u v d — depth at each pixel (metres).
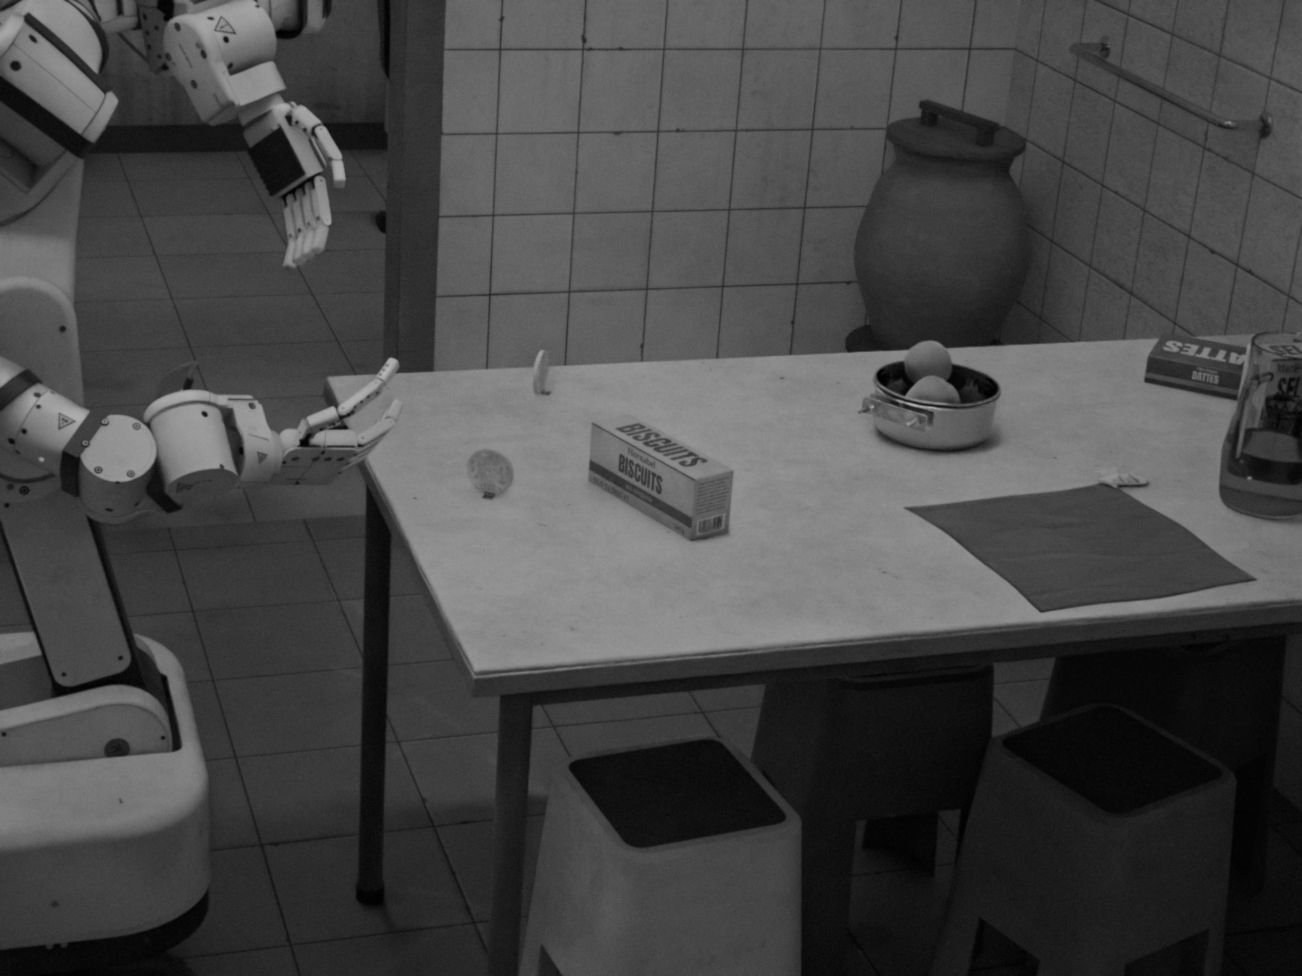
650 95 4.098
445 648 3.843
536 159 4.079
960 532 2.577
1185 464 2.820
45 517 2.620
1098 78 3.996
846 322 4.408
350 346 5.148
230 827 3.289
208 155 6.497
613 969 2.553
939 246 3.954
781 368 3.033
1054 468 2.777
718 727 3.660
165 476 2.335
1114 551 2.560
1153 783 2.731
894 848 3.364
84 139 2.243
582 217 4.151
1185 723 3.078
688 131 4.148
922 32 4.214
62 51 2.256
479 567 2.408
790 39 4.138
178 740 2.806
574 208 4.139
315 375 4.967
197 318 5.246
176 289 5.421
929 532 2.575
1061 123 4.132
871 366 3.065
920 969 3.087
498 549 2.453
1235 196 3.609
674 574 2.426
